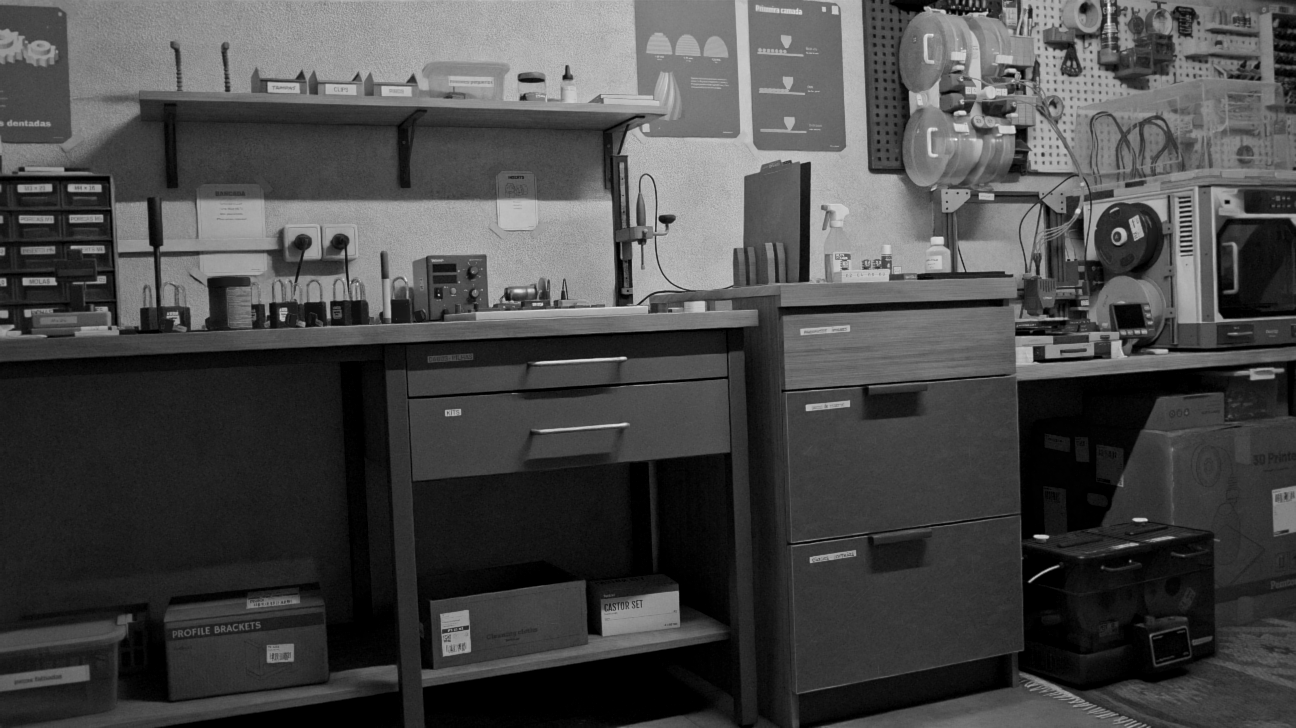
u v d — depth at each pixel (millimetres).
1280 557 3152
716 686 2796
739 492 2487
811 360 2439
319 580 2765
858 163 3325
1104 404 3201
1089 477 3262
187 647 2202
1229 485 3069
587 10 3001
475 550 2911
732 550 2499
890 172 3367
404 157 2816
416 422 2219
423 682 2301
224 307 2072
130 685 2315
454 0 2866
